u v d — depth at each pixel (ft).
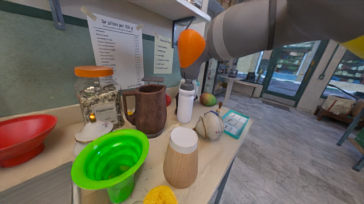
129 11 1.519
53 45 1.123
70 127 1.325
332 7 0.400
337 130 7.697
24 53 1.014
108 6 1.344
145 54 1.872
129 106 1.867
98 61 1.428
